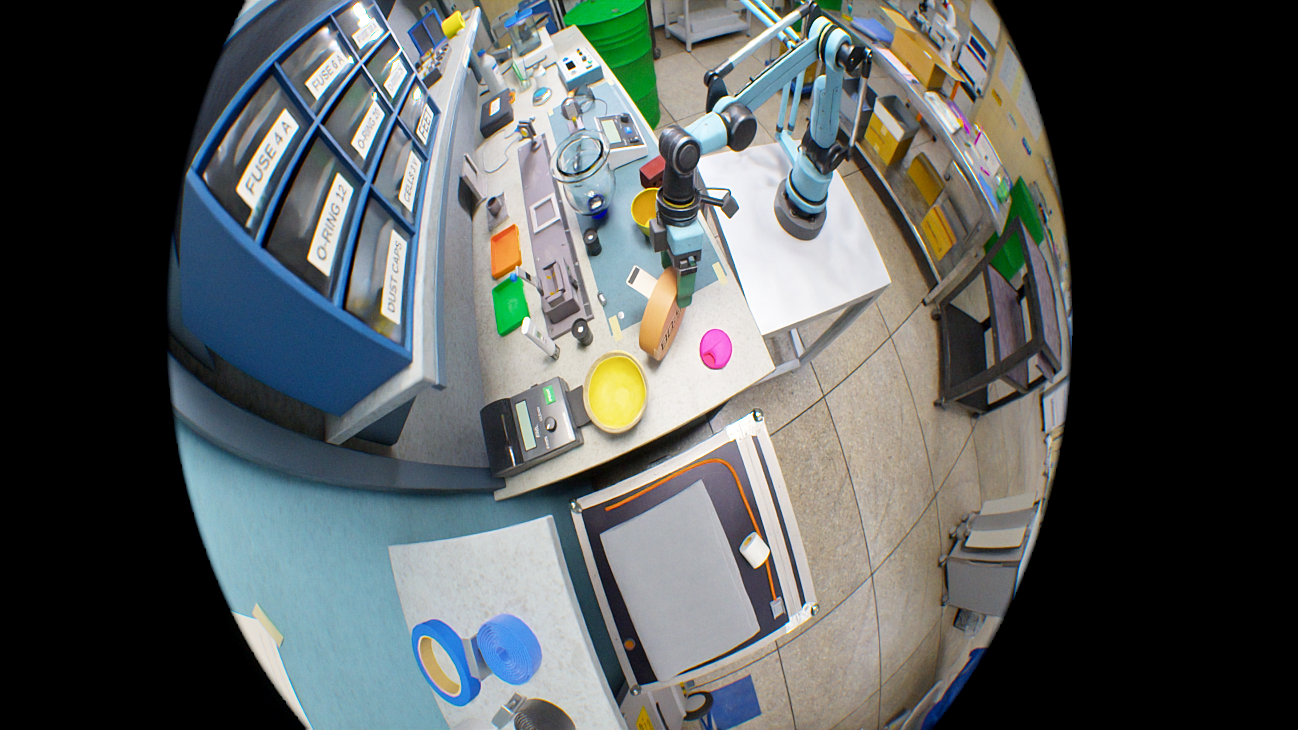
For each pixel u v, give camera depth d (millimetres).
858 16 1023
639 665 564
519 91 1147
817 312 591
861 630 715
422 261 237
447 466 427
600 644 710
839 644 739
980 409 658
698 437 1359
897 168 1279
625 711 504
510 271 776
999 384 678
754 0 508
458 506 473
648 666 558
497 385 673
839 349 1300
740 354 573
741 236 698
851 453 1114
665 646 561
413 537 330
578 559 875
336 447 216
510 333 711
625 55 1523
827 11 1047
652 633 576
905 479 938
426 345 212
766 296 635
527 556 243
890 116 1081
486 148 1034
